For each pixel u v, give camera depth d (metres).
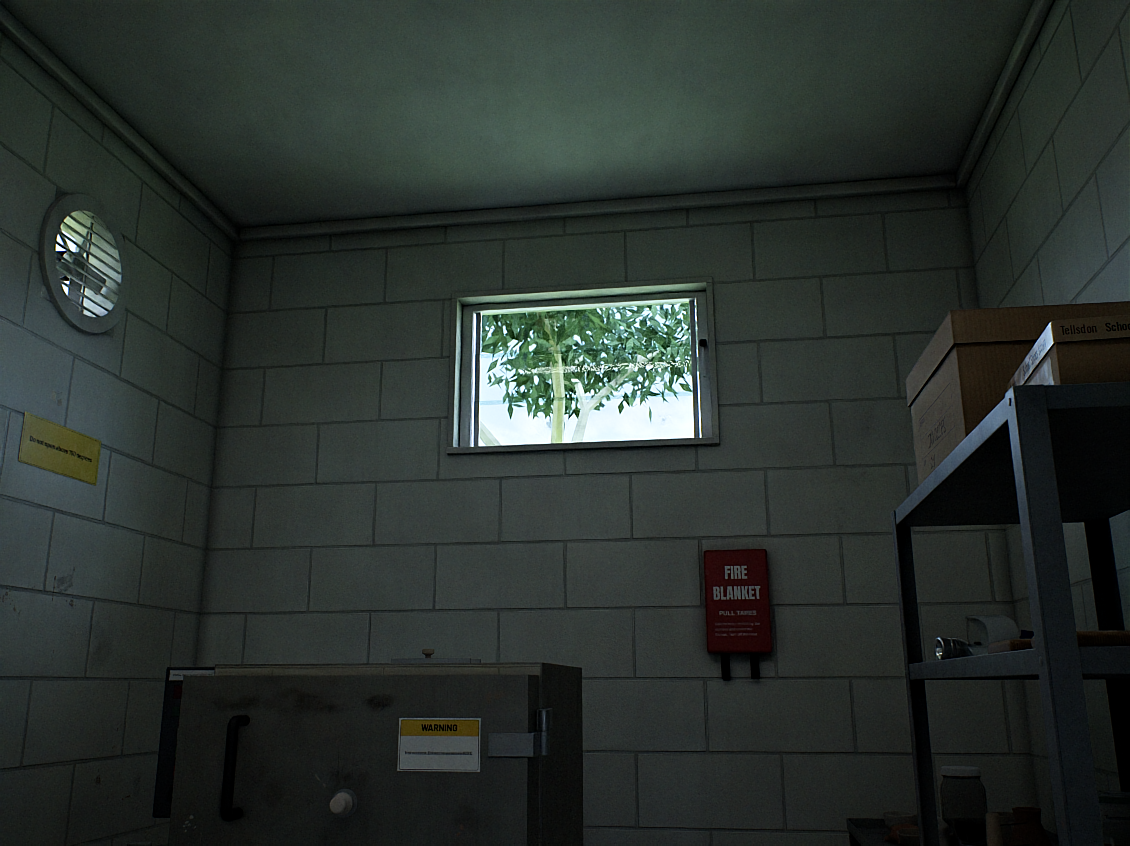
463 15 2.334
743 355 3.044
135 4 2.294
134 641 2.750
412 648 2.974
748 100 2.675
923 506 1.787
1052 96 2.273
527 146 2.900
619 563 2.942
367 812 1.758
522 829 1.710
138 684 2.761
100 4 2.294
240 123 2.779
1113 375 1.240
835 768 2.710
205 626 3.093
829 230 3.103
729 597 2.829
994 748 2.662
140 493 2.809
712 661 2.831
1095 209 2.050
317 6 2.302
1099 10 1.987
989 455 1.393
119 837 2.646
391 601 3.021
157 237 2.951
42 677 2.373
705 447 2.990
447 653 2.954
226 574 3.125
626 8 2.311
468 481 3.079
